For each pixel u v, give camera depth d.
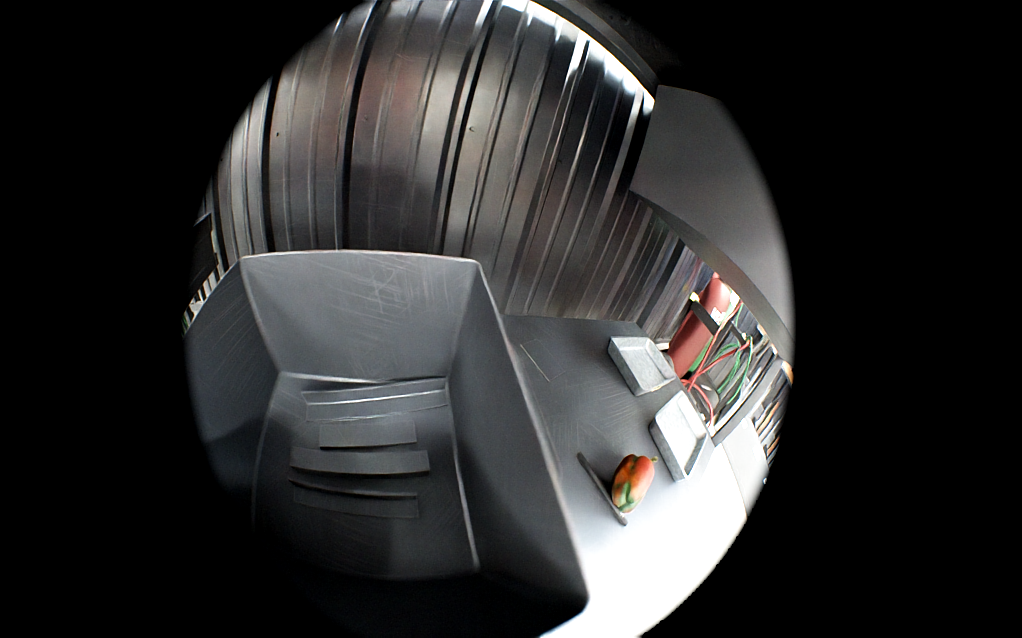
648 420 0.413
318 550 0.117
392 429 0.270
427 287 0.258
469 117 0.322
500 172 0.411
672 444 0.363
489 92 0.294
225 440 0.085
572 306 0.732
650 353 0.623
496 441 0.170
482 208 0.453
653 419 0.419
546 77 0.282
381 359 0.300
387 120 0.279
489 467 0.178
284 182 0.251
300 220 0.321
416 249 0.468
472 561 0.177
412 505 0.209
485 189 0.427
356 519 0.171
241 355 0.149
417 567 0.155
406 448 0.263
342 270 0.213
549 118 0.348
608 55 0.228
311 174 0.276
